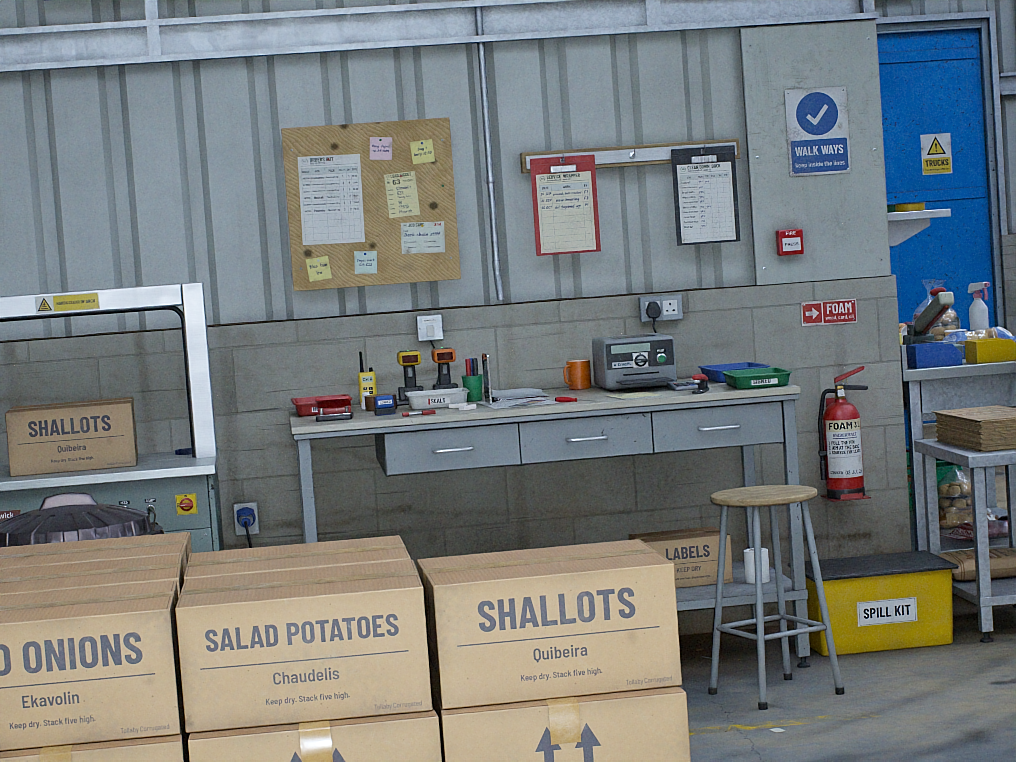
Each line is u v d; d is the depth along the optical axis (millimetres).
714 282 7429
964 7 13584
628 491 7351
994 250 13691
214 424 6773
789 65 7322
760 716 6131
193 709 3317
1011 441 6950
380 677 3342
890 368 7434
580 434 6610
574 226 7245
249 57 7175
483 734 3330
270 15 7104
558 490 7321
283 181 7201
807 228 7367
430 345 7236
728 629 6376
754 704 6286
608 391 7002
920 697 6221
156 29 7063
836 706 6186
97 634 3287
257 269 7209
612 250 7350
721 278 7408
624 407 6599
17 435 6581
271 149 7217
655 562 3411
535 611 3366
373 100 7219
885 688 6370
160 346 7128
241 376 7167
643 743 3360
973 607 7530
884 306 7417
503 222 7307
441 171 7187
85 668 3287
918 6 13577
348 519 7241
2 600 3493
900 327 9189
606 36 7300
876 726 5913
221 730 3324
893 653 6858
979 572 6902
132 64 7113
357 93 7211
